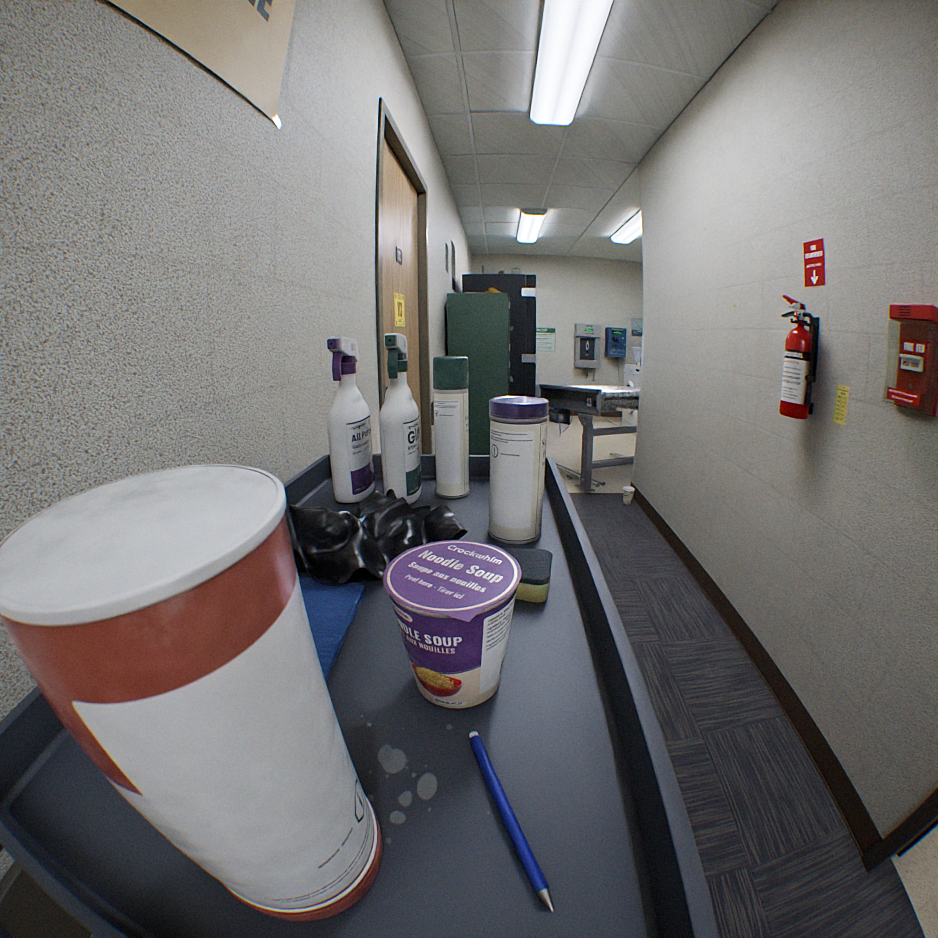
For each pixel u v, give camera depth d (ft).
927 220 1.304
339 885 0.385
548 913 0.402
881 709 1.836
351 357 2.108
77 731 0.188
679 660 4.444
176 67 0.848
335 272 3.012
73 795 0.425
